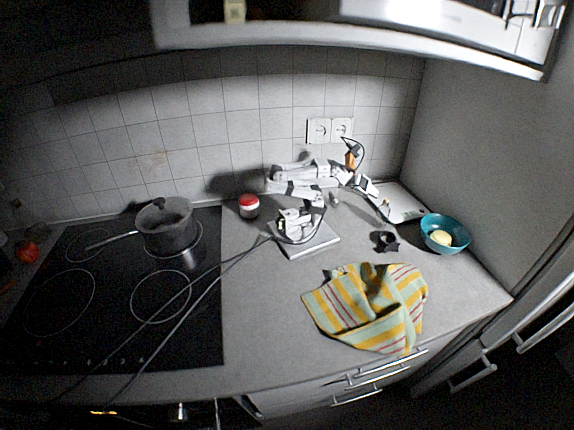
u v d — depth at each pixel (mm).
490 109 497
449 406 944
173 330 432
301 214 636
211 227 696
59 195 648
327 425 928
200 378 371
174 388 351
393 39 265
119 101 552
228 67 580
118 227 684
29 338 366
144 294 499
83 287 494
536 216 423
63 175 616
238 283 548
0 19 311
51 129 528
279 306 502
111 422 421
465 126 588
